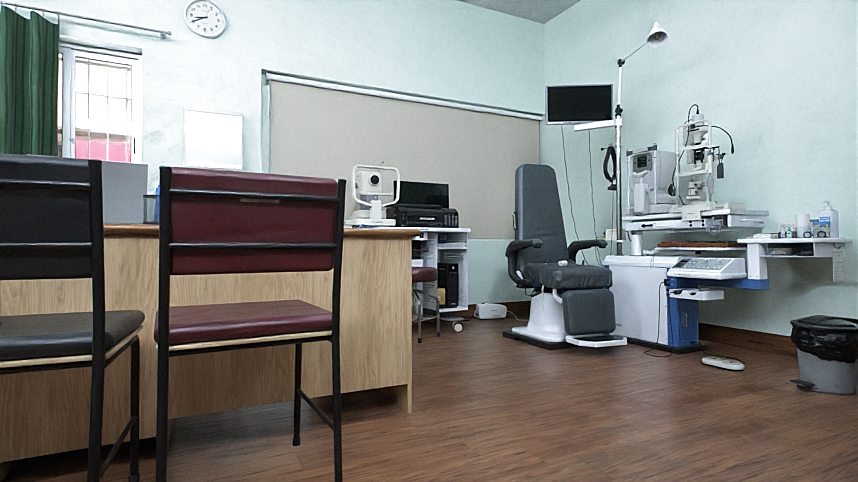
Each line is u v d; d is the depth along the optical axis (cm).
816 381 221.5
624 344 291.3
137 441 136.0
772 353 299.5
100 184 95.9
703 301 342.4
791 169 293.4
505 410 194.2
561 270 305.6
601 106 369.1
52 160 94.1
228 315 123.9
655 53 380.0
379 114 422.7
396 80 423.3
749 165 315.2
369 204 347.0
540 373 250.9
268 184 114.8
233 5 363.6
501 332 371.1
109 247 146.8
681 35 360.0
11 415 135.9
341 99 407.3
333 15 398.6
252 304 147.6
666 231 369.4
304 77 390.4
